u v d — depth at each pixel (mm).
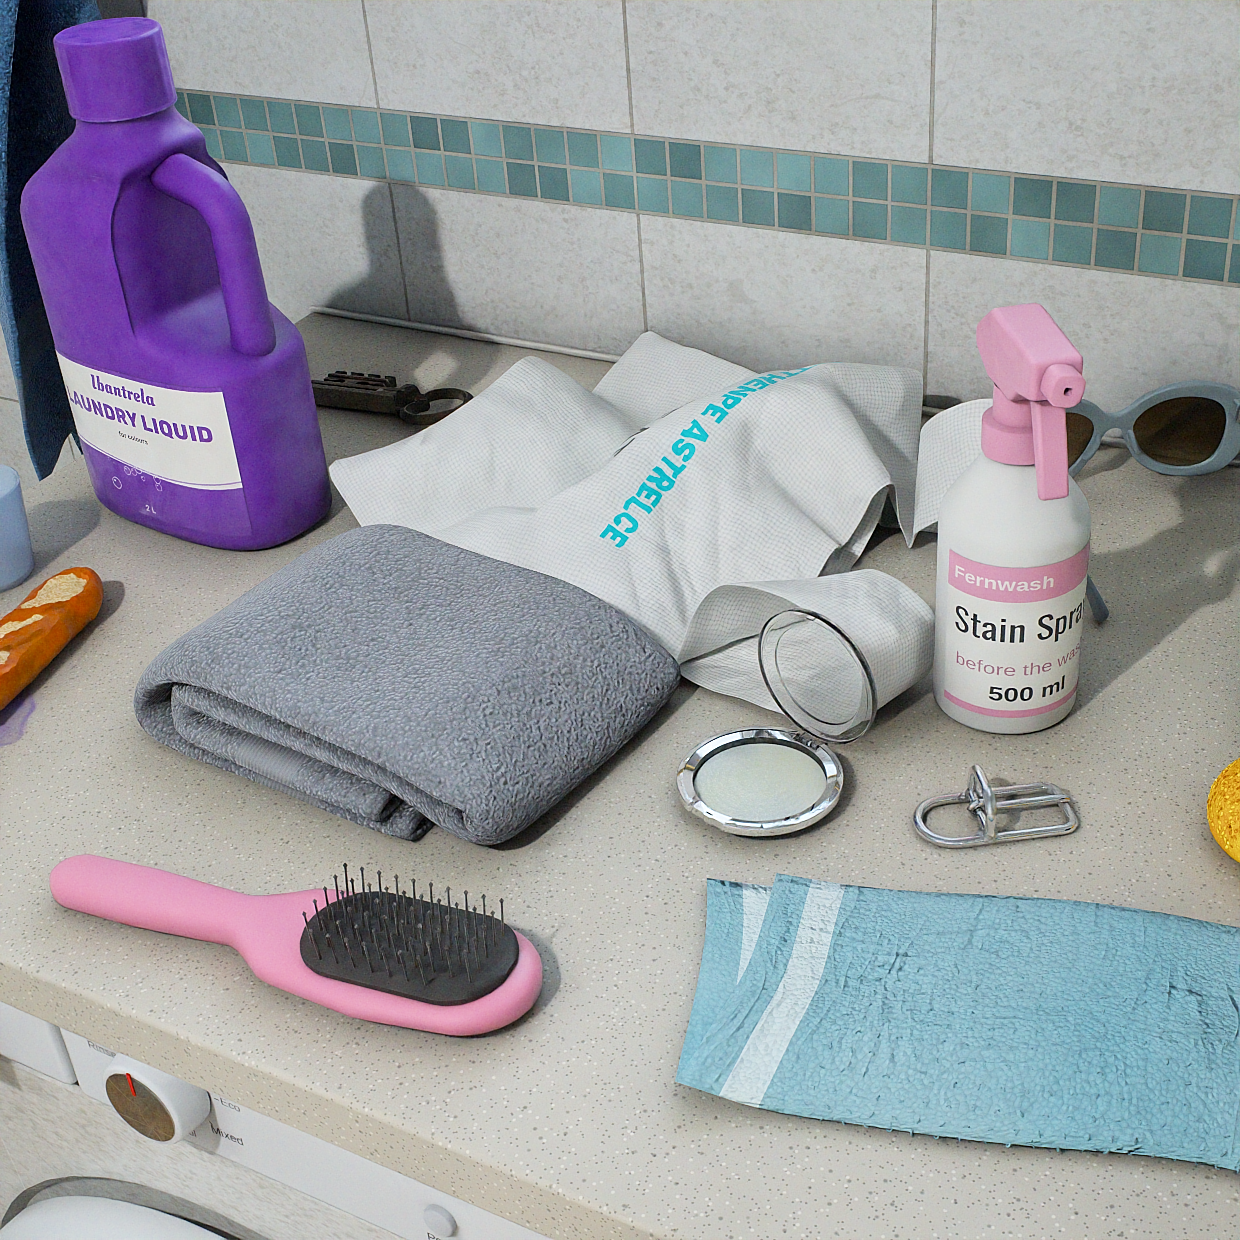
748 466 961
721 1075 646
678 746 836
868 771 809
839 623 815
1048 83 968
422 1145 652
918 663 840
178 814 820
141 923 745
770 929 710
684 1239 601
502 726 790
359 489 1029
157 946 745
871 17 998
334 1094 668
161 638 951
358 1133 671
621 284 1178
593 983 707
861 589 843
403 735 778
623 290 1180
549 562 926
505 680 810
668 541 937
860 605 830
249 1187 860
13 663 901
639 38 1077
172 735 859
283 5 1198
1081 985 673
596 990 704
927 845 763
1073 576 784
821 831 776
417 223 1238
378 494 1027
